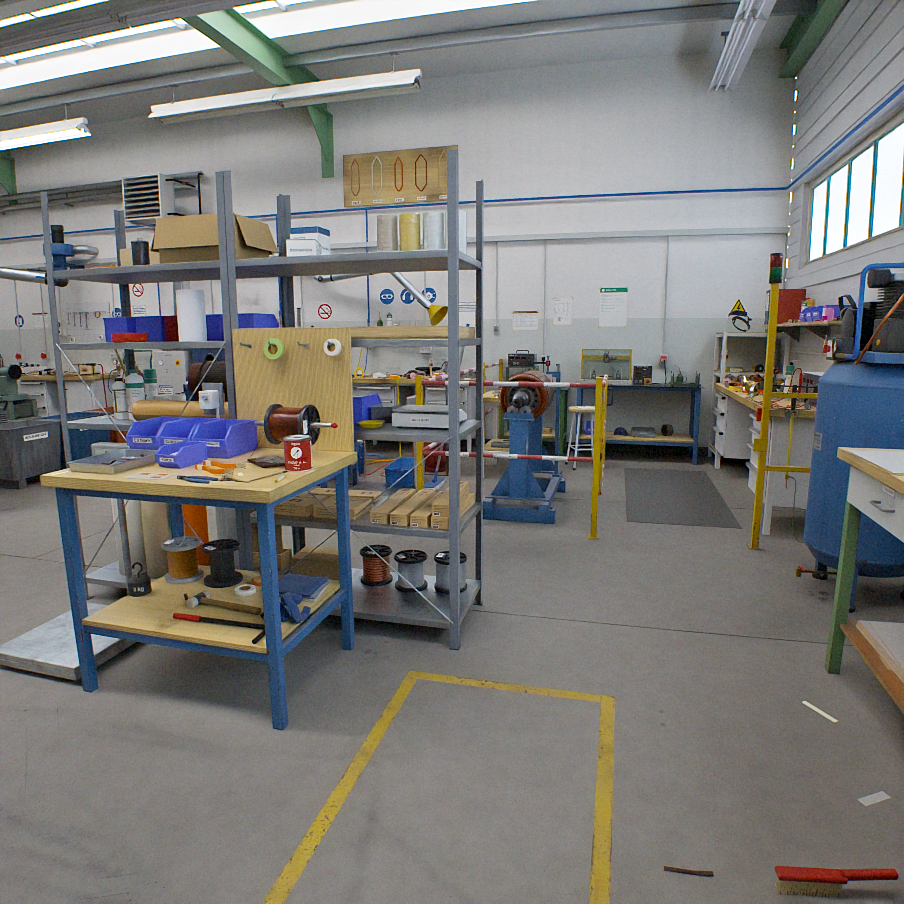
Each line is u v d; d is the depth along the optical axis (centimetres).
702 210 643.4
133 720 213.2
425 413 267.7
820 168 522.1
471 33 573.7
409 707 223.2
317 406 254.1
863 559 286.5
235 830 164.7
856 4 433.9
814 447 308.9
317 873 151.1
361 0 557.8
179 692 231.3
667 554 378.3
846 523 229.8
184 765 190.6
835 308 444.6
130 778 183.9
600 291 683.6
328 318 769.1
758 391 461.0
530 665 251.7
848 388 283.2
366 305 754.0
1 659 242.4
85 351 871.1
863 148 437.9
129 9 447.4
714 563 362.1
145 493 202.5
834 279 487.4
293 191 752.2
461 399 671.9
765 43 590.3
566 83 654.5
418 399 424.2
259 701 226.3
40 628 263.8
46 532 423.5
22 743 198.4
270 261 256.1
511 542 403.4
